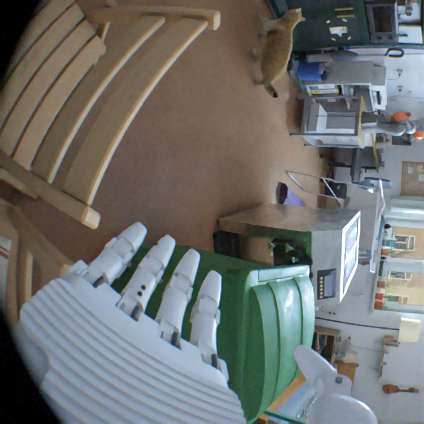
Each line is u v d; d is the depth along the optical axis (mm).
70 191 168
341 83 2543
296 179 2779
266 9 1658
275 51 1565
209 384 57
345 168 4191
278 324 659
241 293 574
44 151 155
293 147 2622
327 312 3536
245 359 552
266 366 559
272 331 619
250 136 1820
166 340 73
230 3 1234
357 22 1750
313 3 1591
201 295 128
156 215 1012
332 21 1763
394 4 1527
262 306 600
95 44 291
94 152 194
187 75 1085
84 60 278
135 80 242
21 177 119
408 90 2983
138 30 267
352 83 2520
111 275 73
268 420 1419
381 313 3411
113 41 572
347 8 1590
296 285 865
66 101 441
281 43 1563
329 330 3299
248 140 1800
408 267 3705
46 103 208
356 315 3458
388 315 3385
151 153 949
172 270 645
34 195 323
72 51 233
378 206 2325
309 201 3240
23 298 103
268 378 566
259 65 1768
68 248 507
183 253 820
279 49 1562
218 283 147
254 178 1943
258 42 1680
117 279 698
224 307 591
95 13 233
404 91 3016
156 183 1002
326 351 3319
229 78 1452
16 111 129
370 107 2958
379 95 2863
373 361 3194
